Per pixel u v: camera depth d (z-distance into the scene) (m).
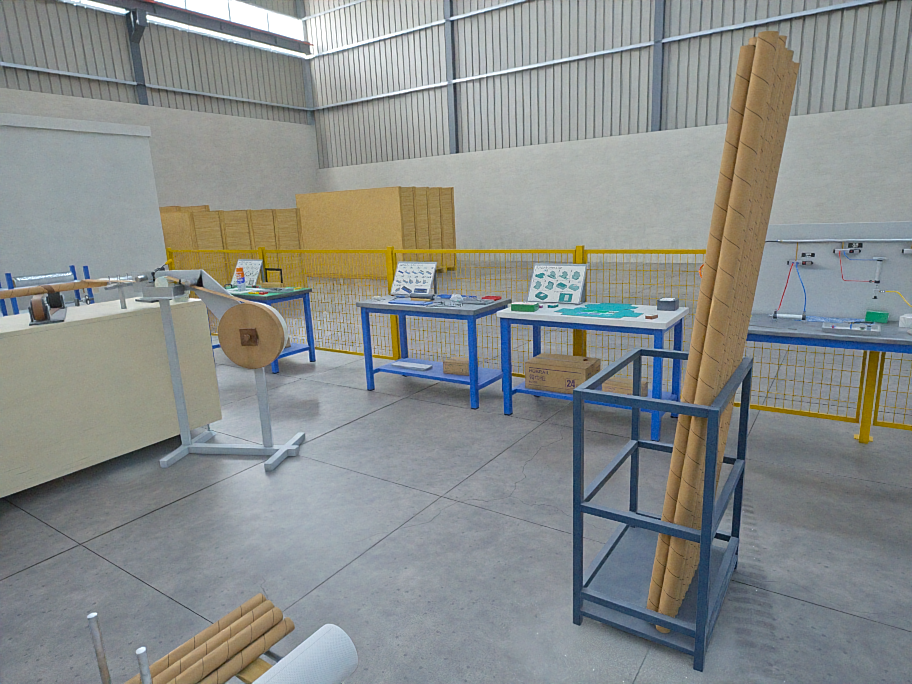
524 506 3.059
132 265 7.242
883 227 3.275
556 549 2.663
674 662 1.980
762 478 3.244
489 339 7.012
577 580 2.132
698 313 1.756
